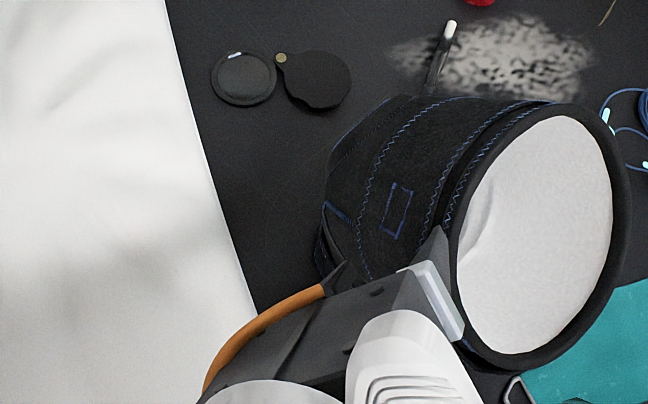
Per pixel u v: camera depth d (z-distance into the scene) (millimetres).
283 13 738
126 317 523
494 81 736
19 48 592
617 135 736
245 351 316
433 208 418
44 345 505
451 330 322
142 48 626
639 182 720
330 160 521
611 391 637
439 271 351
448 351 216
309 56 712
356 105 712
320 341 286
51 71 593
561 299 509
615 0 764
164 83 615
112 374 513
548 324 499
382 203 459
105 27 620
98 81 592
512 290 528
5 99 583
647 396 636
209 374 311
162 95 613
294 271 648
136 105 600
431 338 212
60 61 597
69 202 556
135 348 518
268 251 652
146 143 581
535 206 541
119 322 521
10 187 558
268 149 686
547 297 514
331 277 399
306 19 739
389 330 210
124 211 555
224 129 688
